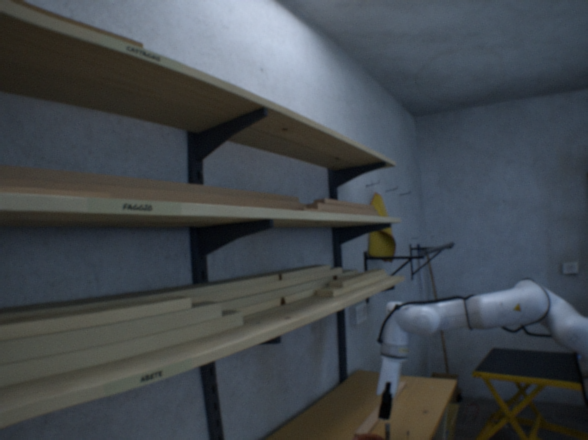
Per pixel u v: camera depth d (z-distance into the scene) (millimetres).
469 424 2036
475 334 2462
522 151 2259
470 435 1894
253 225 710
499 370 1597
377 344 1730
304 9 1340
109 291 639
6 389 317
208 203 753
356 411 1068
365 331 1611
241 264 965
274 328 659
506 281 2336
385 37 1558
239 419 890
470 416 2143
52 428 491
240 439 882
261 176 1070
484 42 1516
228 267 923
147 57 462
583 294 1959
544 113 2137
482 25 1368
